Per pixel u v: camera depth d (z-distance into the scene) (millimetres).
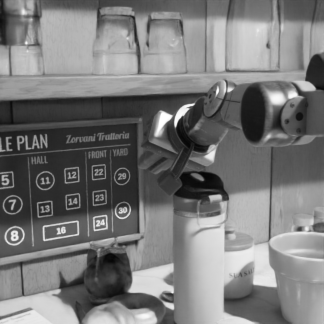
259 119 414
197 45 1119
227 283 975
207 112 517
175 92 819
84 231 1040
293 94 410
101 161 1035
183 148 565
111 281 940
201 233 807
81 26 983
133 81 780
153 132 582
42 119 973
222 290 850
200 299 827
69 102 994
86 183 1027
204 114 534
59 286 1042
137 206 1092
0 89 686
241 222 1256
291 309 882
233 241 987
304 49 1269
